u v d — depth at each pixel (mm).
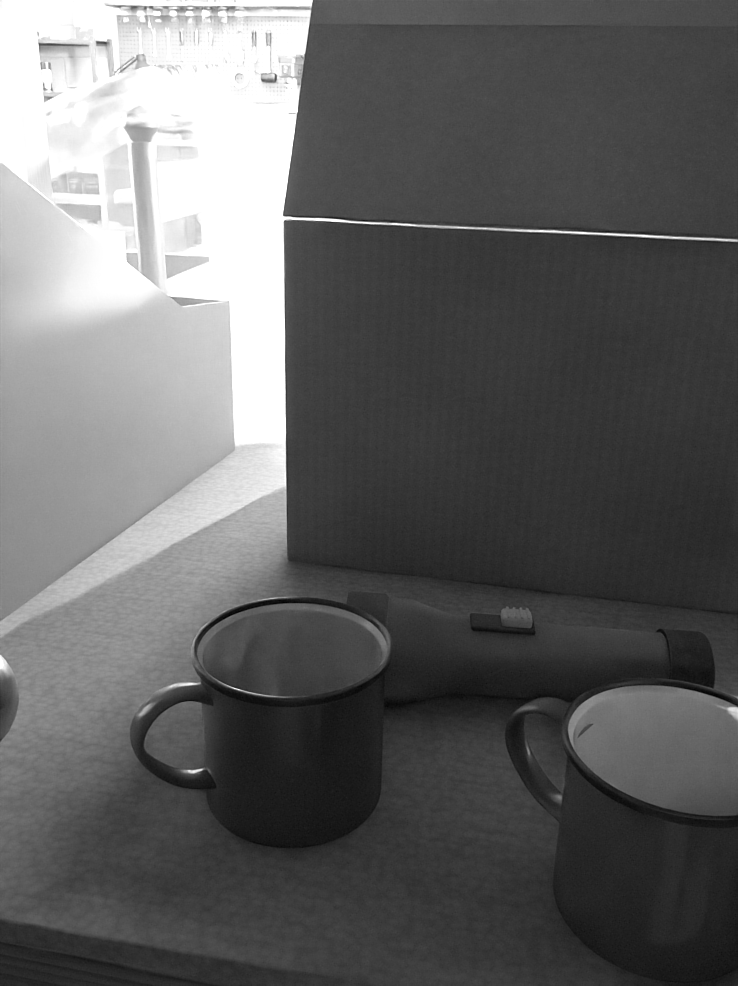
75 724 503
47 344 611
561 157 570
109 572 667
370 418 636
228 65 6628
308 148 601
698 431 592
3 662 470
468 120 584
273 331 1257
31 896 393
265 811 412
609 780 419
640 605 639
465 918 388
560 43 579
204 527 742
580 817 362
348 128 597
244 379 1156
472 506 643
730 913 348
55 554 649
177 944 373
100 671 551
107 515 706
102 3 6661
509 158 576
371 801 436
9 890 396
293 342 629
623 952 360
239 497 801
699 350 575
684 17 566
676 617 625
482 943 376
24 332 587
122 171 6469
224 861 414
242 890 399
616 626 612
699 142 556
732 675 561
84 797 450
